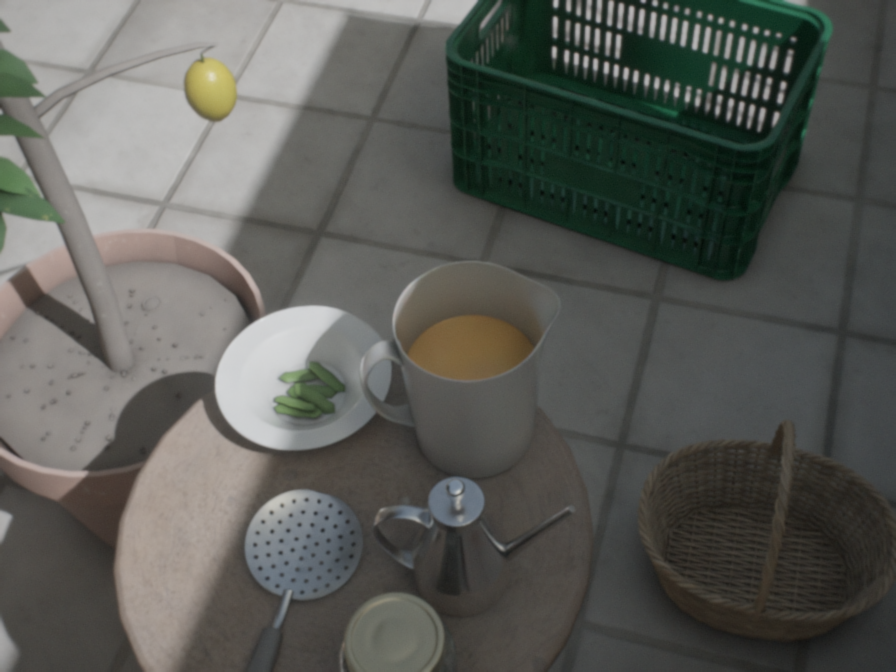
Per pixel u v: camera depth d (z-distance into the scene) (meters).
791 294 2.057
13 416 1.596
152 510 1.156
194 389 1.604
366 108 2.383
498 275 1.100
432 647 0.912
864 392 1.933
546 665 1.050
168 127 2.380
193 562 1.121
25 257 2.196
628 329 2.030
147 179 2.298
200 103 1.338
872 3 2.493
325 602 1.090
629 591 1.751
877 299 2.041
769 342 2.000
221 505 1.155
